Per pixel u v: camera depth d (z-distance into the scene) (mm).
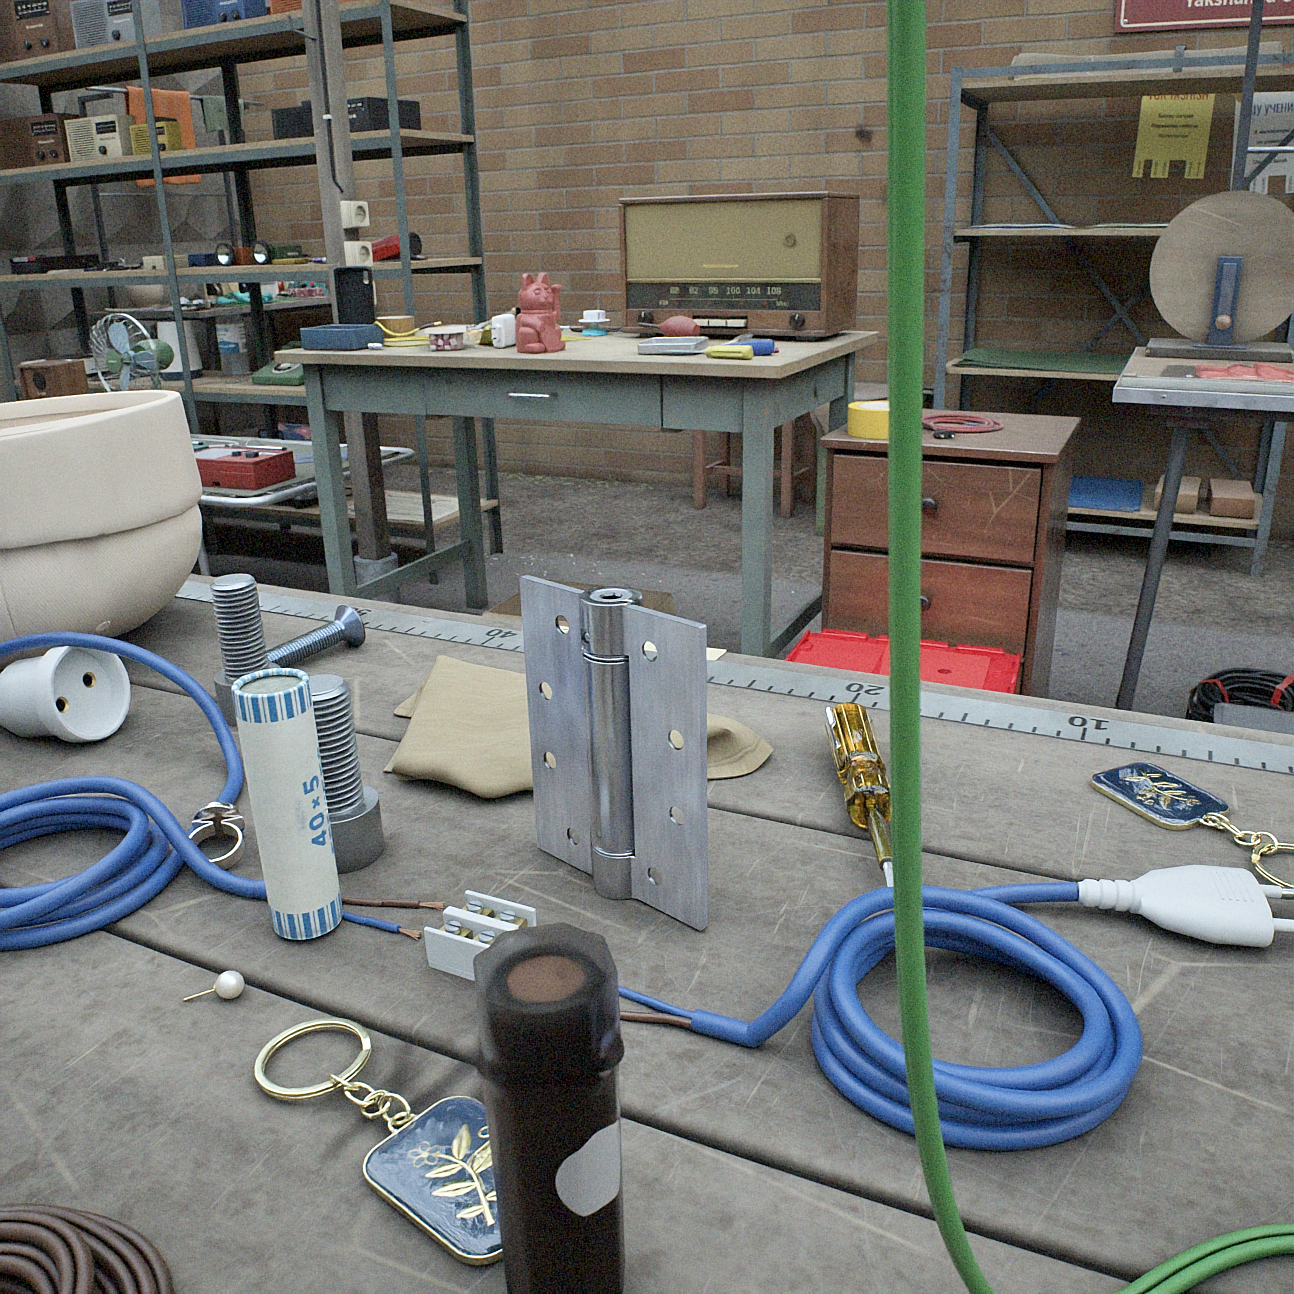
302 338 2374
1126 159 3417
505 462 4810
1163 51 3145
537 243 4403
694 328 2233
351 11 2822
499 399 2220
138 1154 263
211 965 337
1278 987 310
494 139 4335
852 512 2034
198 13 3166
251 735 318
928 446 1932
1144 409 3635
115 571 537
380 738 485
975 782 432
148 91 3190
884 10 3577
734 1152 266
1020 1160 256
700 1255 234
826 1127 268
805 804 420
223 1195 251
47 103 3849
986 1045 293
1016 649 1983
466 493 2981
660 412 2077
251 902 366
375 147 2924
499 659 569
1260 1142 257
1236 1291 220
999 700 505
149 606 571
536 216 4366
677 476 4472
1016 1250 233
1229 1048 288
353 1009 314
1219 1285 222
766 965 329
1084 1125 259
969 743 465
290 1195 251
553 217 4336
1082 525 3381
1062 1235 235
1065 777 434
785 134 3849
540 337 2157
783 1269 230
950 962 327
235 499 2579
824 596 2131
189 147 4336
